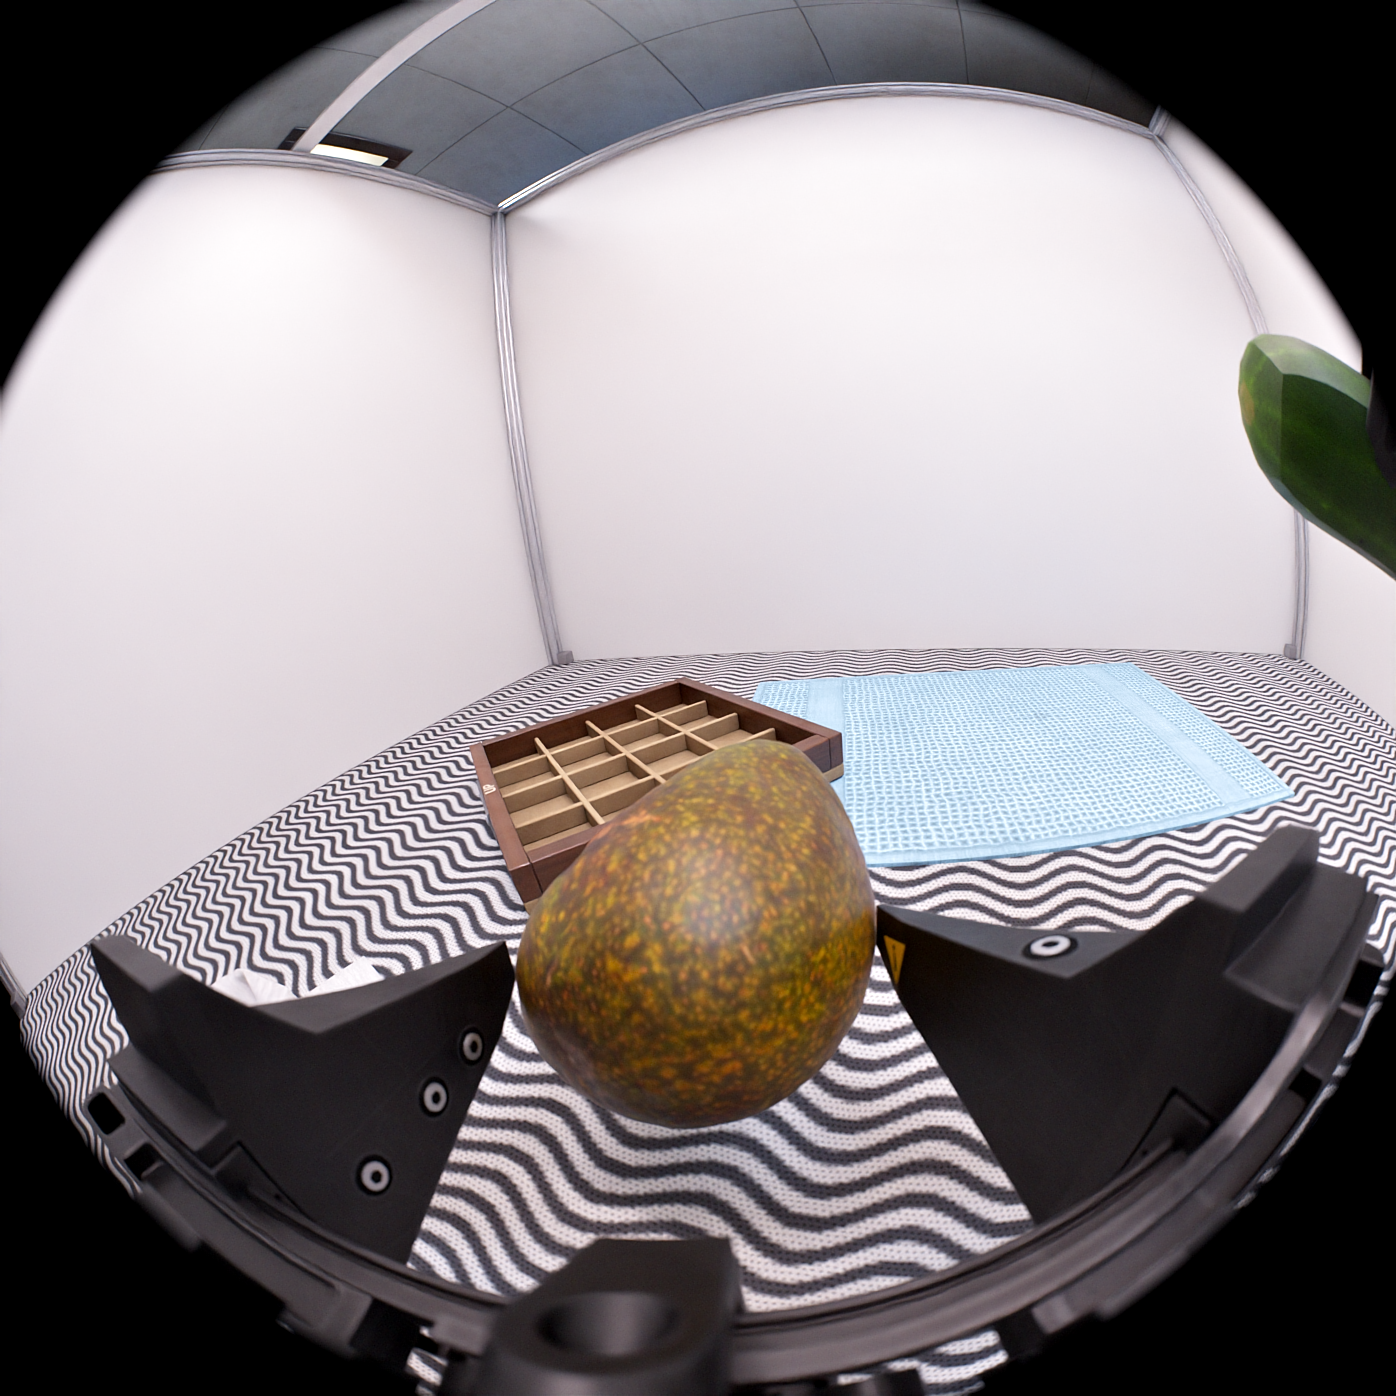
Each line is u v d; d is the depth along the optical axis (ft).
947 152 0.891
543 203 1.659
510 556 2.328
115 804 0.662
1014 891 0.623
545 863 0.762
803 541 1.931
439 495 1.894
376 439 1.548
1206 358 0.790
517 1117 0.401
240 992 0.433
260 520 1.155
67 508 0.408
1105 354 1.081
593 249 1.717
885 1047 0.446
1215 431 0.923
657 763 1.207
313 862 0.964
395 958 0.668
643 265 1.684
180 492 0.835
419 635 1.862
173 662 0.901
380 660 1.690
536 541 2.421
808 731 1.064
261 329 0.908
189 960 0.544
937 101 0.695
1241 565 1.058
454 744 1.659
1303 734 0.567
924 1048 0.427
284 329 1.001
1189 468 1.072
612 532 2.260
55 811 0.420
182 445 0.789
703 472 1.988
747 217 1.421
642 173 1.437
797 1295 0.167
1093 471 1.316
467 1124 0.382
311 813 1.234
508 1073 0.466
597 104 1.403
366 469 1.535
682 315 1.736
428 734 1.814
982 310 1.254
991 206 0.976
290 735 1.326
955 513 1.639
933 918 0.247
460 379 1.884
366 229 1.107
